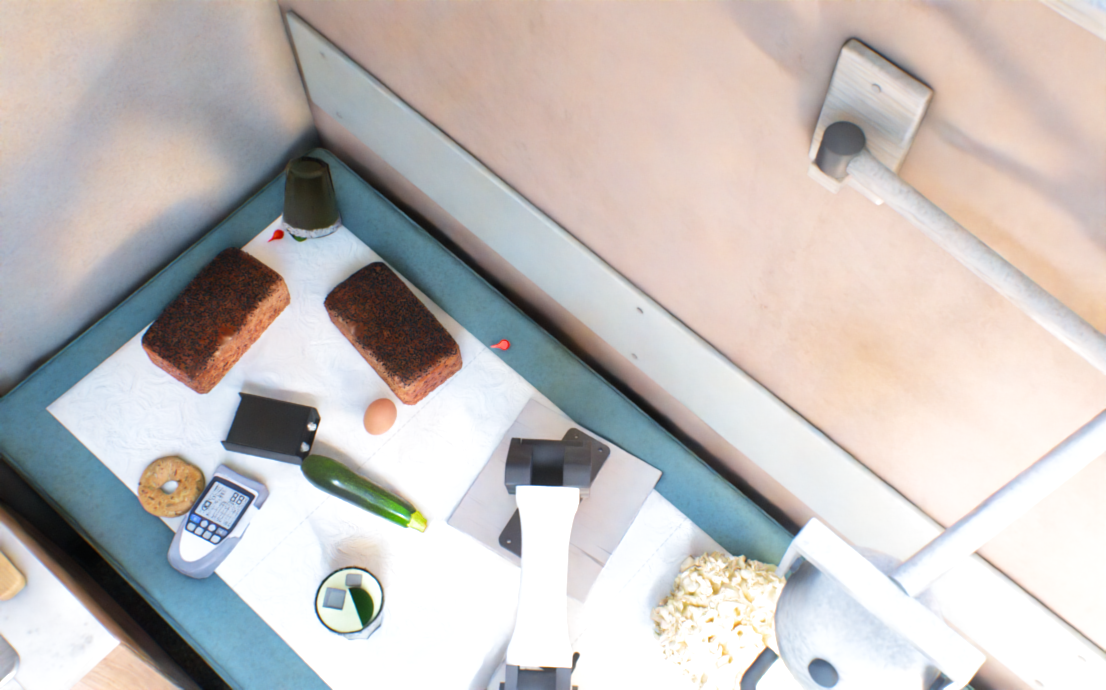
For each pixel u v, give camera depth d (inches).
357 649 67.42
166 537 70.05
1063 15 34.33
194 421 72.90
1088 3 32.98
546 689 50.53
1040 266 41.88
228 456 72.00
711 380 65.53
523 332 75.29
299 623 68.01
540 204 66.59
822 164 41.87
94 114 67.92
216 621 68.11
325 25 70.55
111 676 64.91
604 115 55.13
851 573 34.29
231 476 69.94
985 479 53.95
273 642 67.62
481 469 71.62
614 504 70.33
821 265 51.10
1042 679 62.75
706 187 53.20
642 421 72.89
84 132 68.21
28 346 76.12
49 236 71.33
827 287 51.95
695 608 64.52
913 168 42.84
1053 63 35.66
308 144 84.43
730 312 59.67
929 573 34.17
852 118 42.19
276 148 81.99
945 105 39.69
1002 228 41.85
